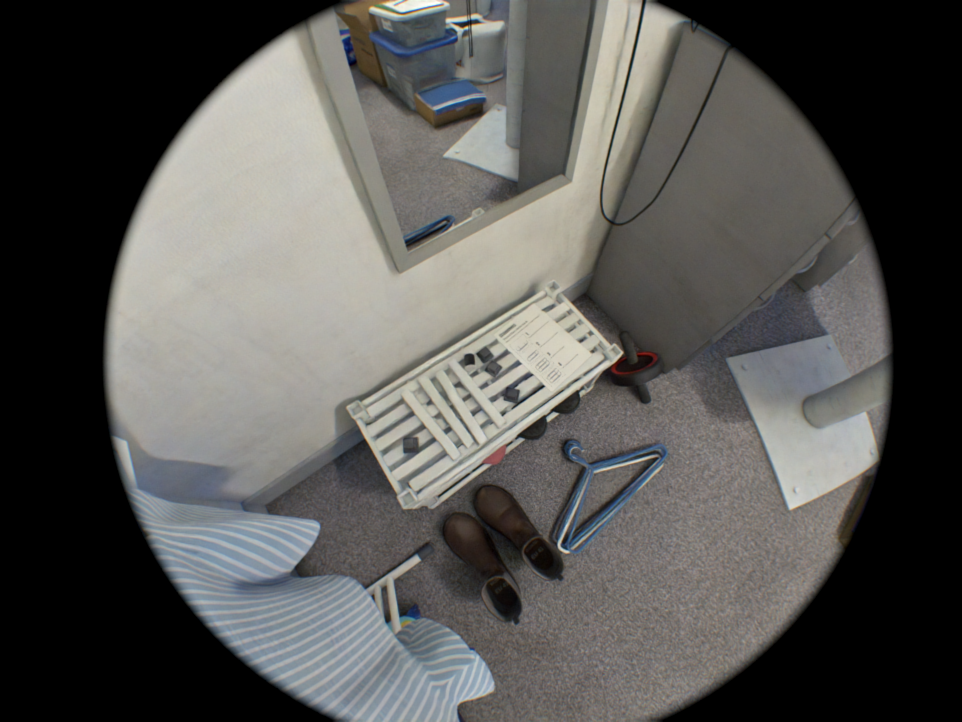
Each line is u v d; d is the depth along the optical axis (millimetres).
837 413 942
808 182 488
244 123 291
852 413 897
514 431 775
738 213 636
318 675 222
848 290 1311
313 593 318
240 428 652
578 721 746
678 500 983
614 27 447
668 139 667
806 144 450
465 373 810
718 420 1081
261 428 699
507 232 718
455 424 761
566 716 754
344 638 286
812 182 481
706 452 1040
